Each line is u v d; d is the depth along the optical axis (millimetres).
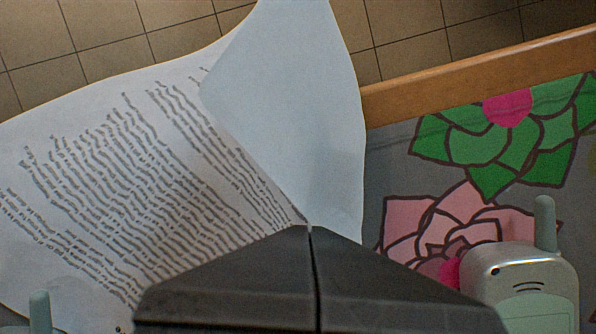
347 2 982
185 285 54
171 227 187
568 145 183
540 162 184
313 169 132
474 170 185
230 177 179
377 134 182
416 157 184
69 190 183
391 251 191
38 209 184
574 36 176
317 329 58
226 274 62
